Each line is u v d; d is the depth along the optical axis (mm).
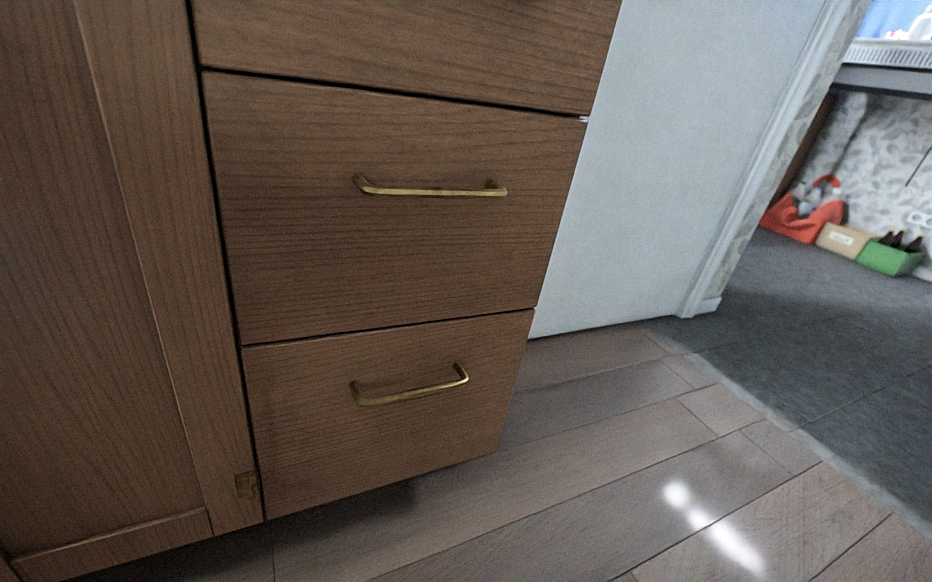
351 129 320
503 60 344
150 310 329
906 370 1308
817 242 2534
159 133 270
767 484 805
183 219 301
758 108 1032
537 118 385
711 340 1278
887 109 2346
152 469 406
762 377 1140
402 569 571
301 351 404
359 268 385
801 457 885
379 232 375
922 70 1220
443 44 317
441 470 720
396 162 349
